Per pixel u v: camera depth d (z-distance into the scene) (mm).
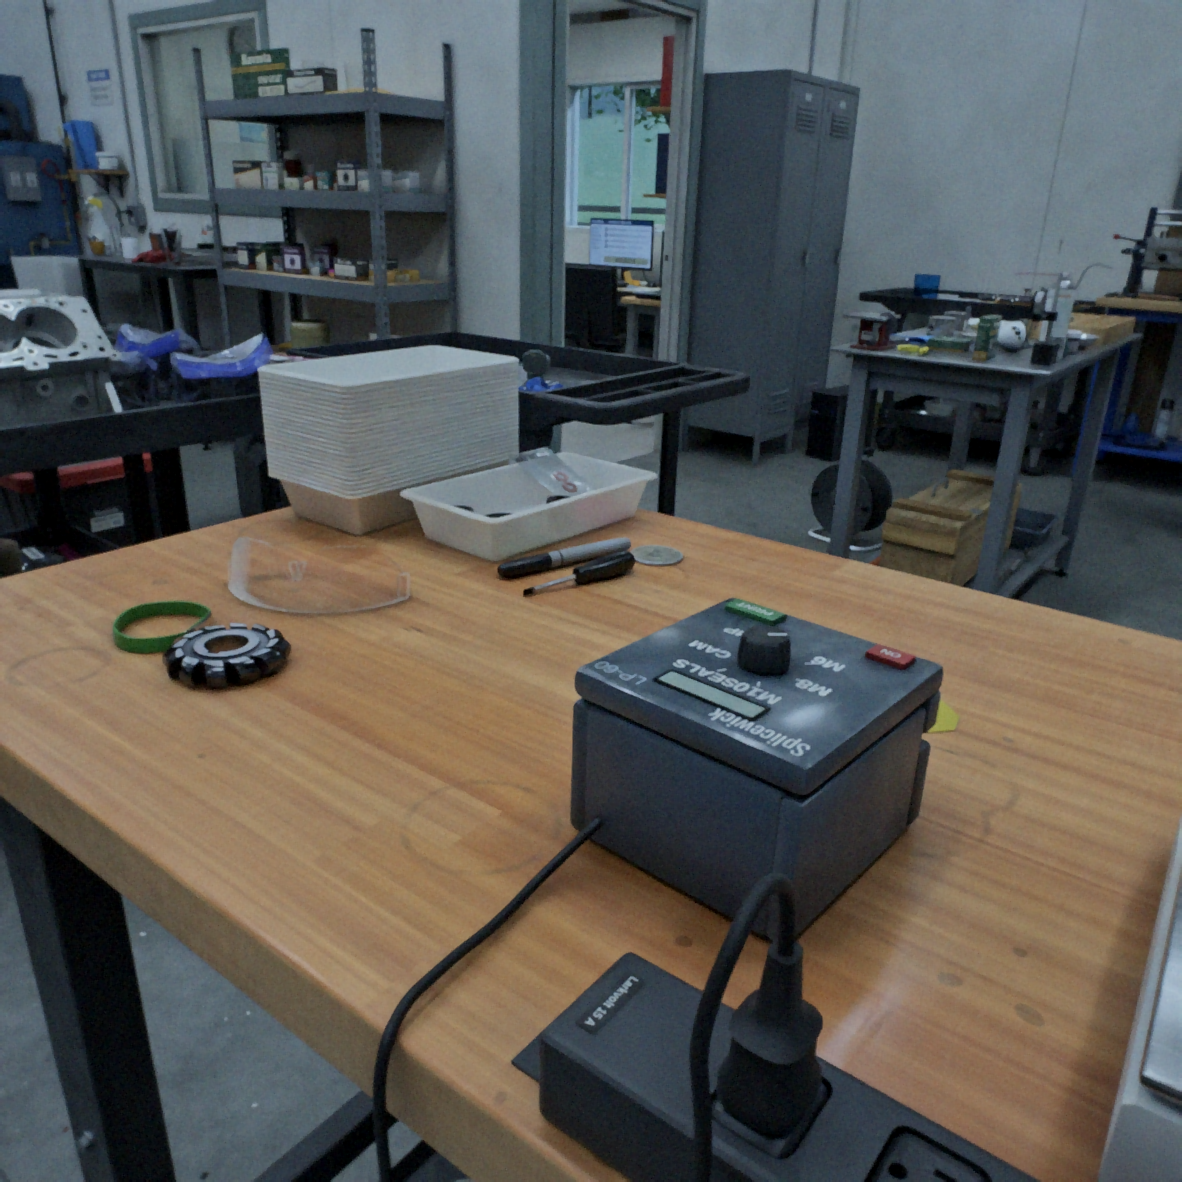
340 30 4320
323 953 396
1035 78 5063
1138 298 4576
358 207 3947
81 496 3203
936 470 5069
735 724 396
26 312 1845
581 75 6703
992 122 5242
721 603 517
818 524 4133
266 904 423
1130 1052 321
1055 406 4823
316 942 402
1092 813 506
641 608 746
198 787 504
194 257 5145
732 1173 275
